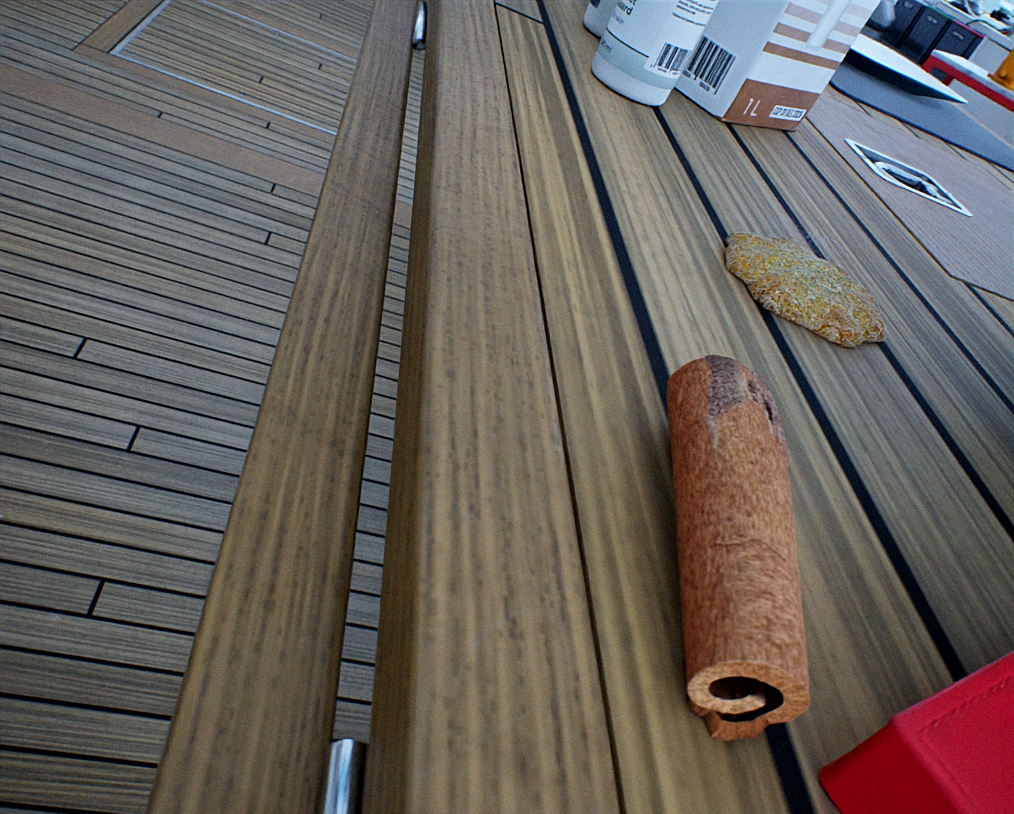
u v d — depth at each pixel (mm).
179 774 117
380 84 355
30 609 840
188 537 979
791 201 366
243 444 1123
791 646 118
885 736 114
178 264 1363
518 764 106
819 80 457
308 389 190
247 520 155
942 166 603
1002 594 187
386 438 1247
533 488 149
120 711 801
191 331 1252
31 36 1745
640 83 378
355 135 305
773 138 448
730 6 409
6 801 709
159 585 917
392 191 283
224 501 1039
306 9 2590
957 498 214
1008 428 265
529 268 213
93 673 818
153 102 1742
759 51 403
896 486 205
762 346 236
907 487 207
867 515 189
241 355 1257
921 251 392
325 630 144
